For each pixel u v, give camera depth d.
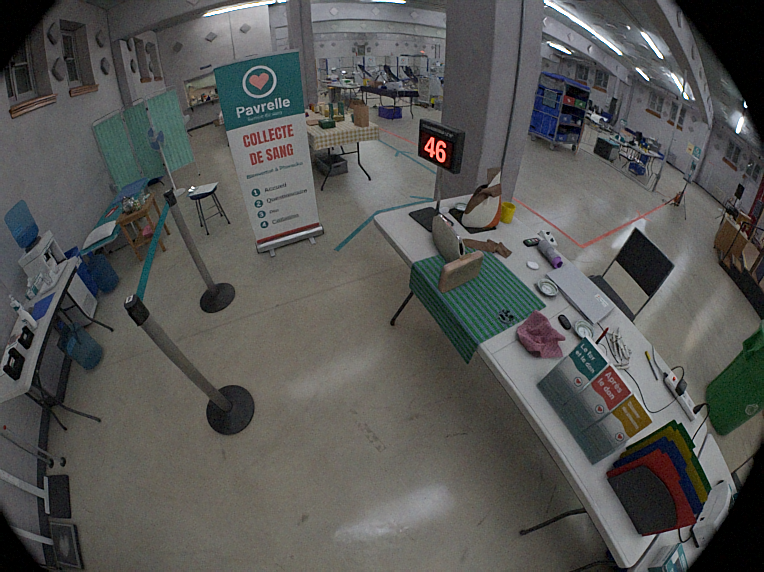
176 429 1.332
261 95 1.579
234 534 0.959
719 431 0.780
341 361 1.682
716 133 4.342
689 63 1.389
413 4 7.319
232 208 3.107
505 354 0.838
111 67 2.694
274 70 1.486
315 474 1.217
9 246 1.036
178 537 0.884
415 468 1.227
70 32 1.238
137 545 0.774
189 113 7.460
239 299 2.060
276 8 6.468
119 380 1.520
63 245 1.919
